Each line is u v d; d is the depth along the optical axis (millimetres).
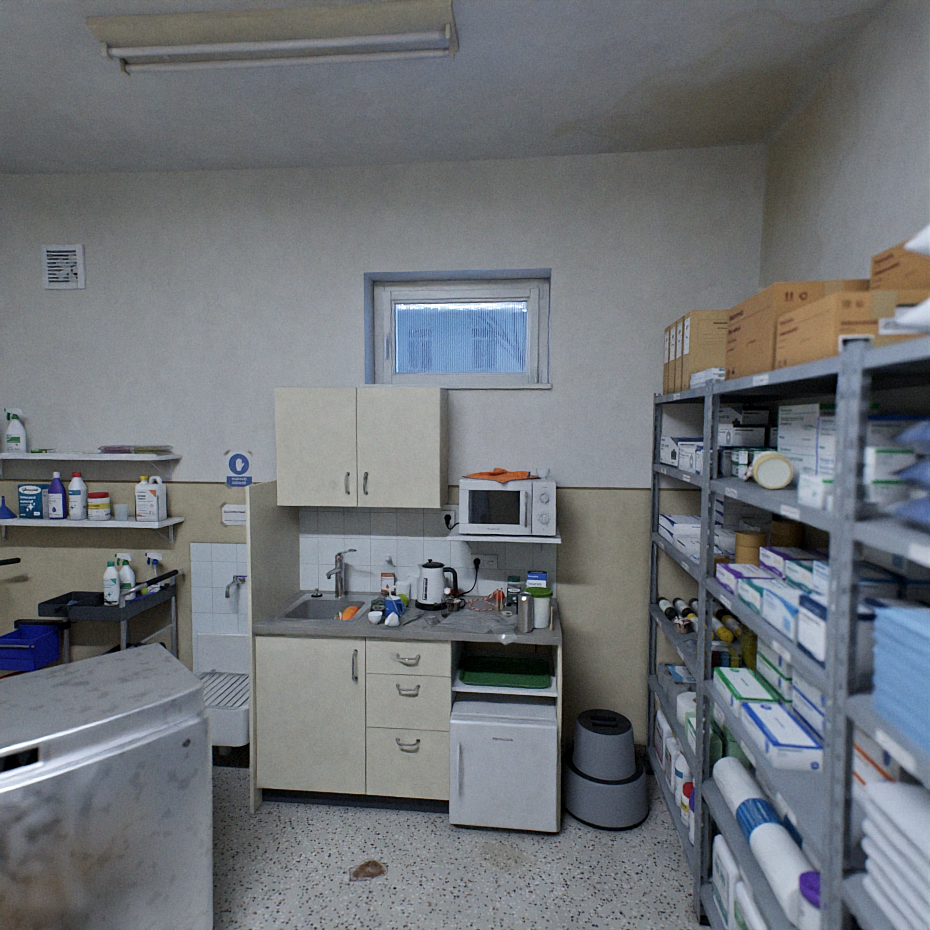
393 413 2926
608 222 3047
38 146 3034
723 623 2769
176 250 3307
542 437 3161
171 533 3425
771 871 1684
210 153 3058
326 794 2893
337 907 2303
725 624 2738
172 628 3385
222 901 2339
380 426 2938
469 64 2295
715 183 2979
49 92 2546
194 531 3415
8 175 3379
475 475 2979
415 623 2797
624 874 2473
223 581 3409
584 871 2485
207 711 1996
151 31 2081
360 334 3228
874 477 1379
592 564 3181
